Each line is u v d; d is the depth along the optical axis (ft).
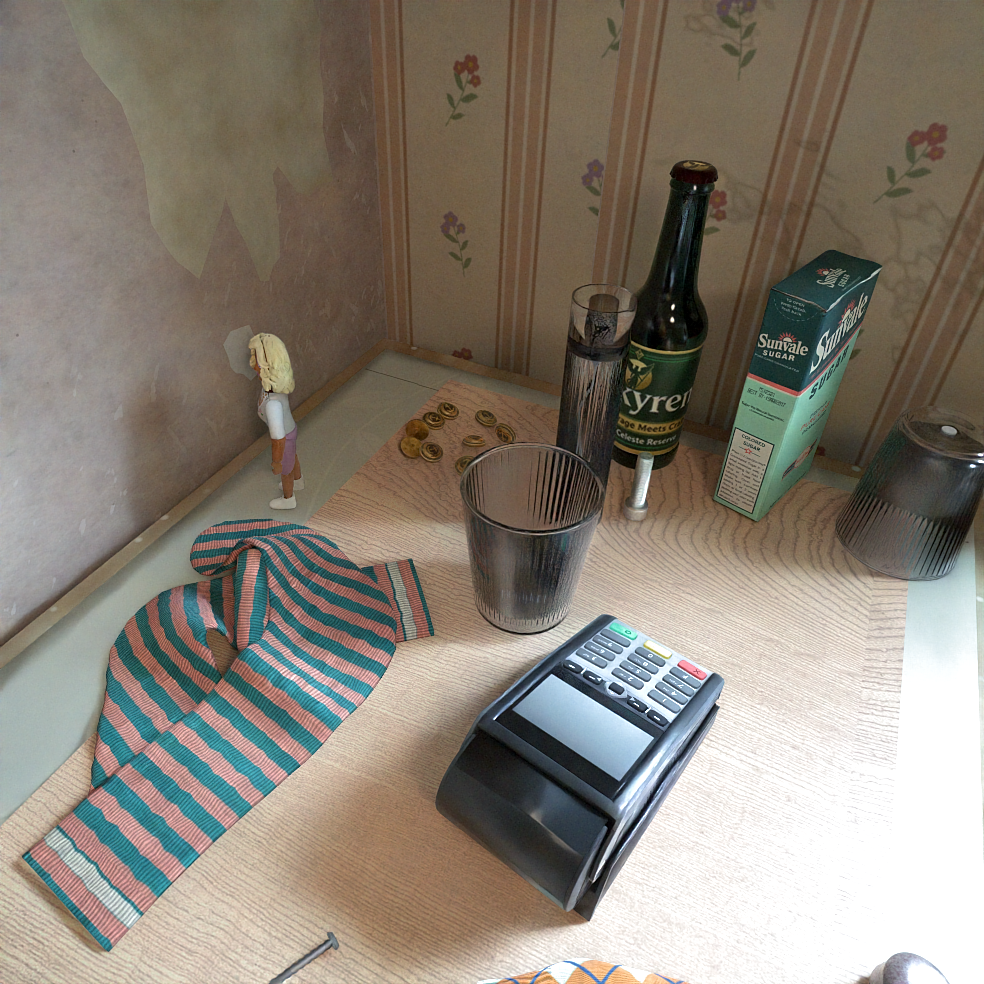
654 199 2.049
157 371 1.788
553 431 2.173
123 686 1.459
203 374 1.931
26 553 1.607
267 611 1.531
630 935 1.161
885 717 1.476
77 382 1.597
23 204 1.380
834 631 1.638
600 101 1.968
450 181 2.271
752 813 1.317
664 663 1.379
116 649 1.531
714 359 2.233
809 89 1.762
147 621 1.564
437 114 2.172
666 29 1.816
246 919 1.160
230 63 1.714
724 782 1.360
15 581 1.603
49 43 1.338
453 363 2.460
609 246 2.176
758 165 1.896
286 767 1.340
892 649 1.605
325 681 1.465
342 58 2.057
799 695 1.508
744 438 1.803
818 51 1.714
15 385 1.471
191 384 1.903
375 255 2.494
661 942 1.155
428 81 2.130
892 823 1.319
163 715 1.408
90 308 1.572
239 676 1.414
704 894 1.211
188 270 1.783
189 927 1.148
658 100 1.909
